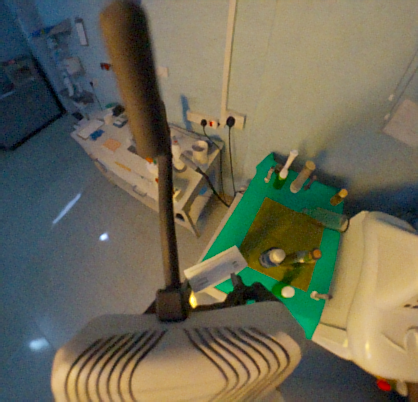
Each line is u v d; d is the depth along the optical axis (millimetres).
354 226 440
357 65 387
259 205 470
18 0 724
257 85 711
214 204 1509
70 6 634
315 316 245
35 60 1443
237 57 651
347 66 402
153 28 653
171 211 61
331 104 502
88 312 571
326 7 318
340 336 206
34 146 1449
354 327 191
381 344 137
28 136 1486
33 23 987
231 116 829
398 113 411
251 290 136
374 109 445
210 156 915
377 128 480
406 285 166
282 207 471
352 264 347
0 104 976
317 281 312
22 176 1086
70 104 2059
